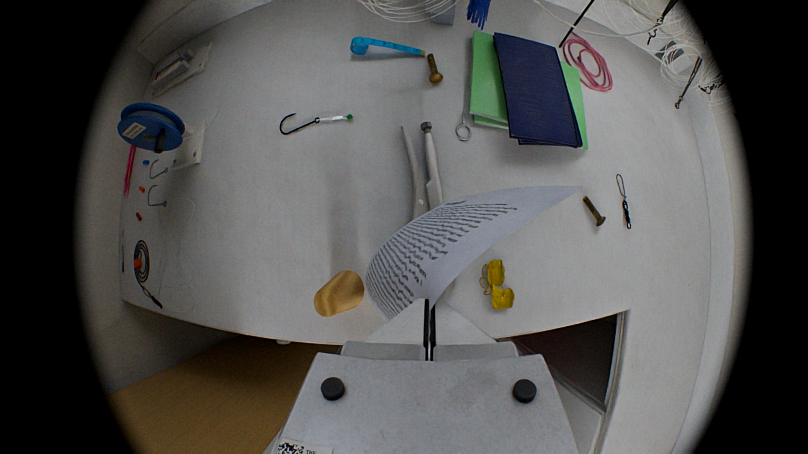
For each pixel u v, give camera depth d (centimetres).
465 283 34.6
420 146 35.6
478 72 34.7
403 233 27.5
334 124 35.5
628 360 34.4
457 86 36.4
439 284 11.0
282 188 34.7
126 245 32.7
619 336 37.3
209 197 34.2
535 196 14.5
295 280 34.0
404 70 36.3
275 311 33.6
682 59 32.7
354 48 34.7
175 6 24.2
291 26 36.6
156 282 32.8
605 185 36.2
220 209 34.2
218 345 70.2
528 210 12.7
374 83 36.0
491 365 5.9
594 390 46.0
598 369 55.4
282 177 34.8
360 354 7.8
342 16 36.9
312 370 5.8
